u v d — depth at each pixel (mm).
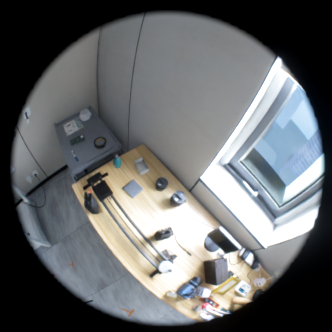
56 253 1060
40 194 1378
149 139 1000
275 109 474
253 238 678
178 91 605
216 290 476
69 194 1538
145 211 797
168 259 644
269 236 661
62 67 742
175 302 512
